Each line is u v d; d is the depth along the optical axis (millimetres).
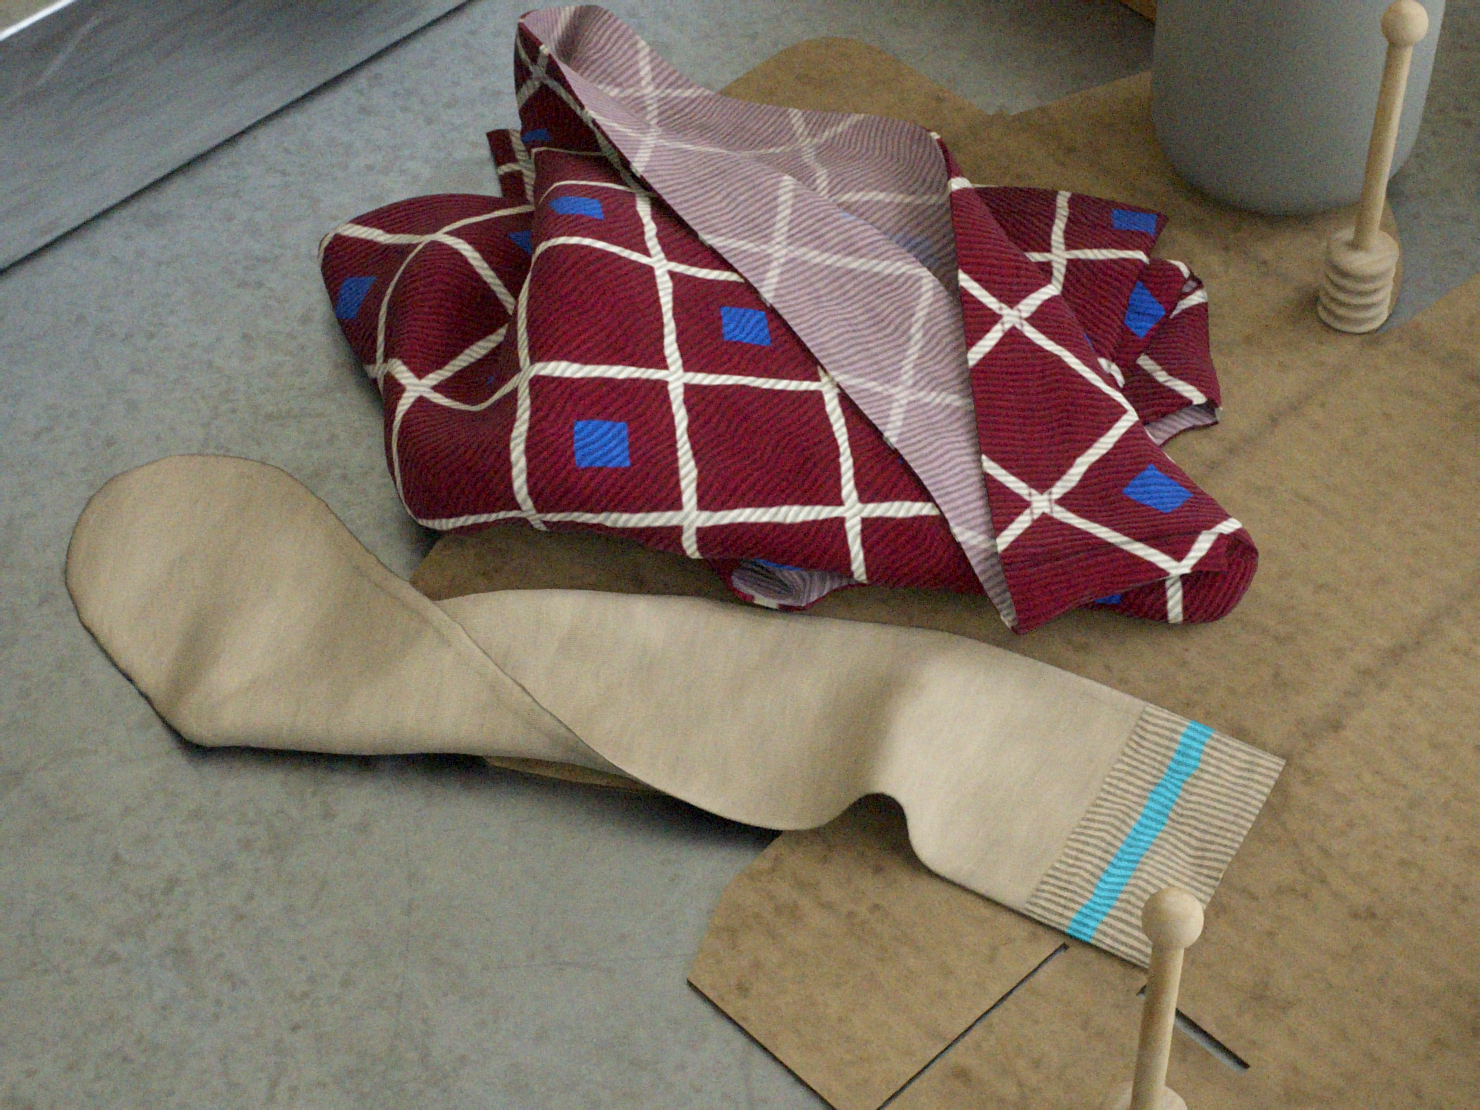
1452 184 851
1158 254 831
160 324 827
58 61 815
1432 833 686
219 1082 652
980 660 723
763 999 660
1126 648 729
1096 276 800
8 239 838
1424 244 834
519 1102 646
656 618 730
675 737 711
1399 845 684
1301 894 675
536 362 738
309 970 672
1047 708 713
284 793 708
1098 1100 639
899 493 733
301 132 885
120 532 766
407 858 693
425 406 755
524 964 671
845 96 886
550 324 743
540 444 727
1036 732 708
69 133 833
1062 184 854
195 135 870
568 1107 644
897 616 739
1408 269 827
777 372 757
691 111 872
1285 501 763
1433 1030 649
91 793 710
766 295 775
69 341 823
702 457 732
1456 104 877
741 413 743
